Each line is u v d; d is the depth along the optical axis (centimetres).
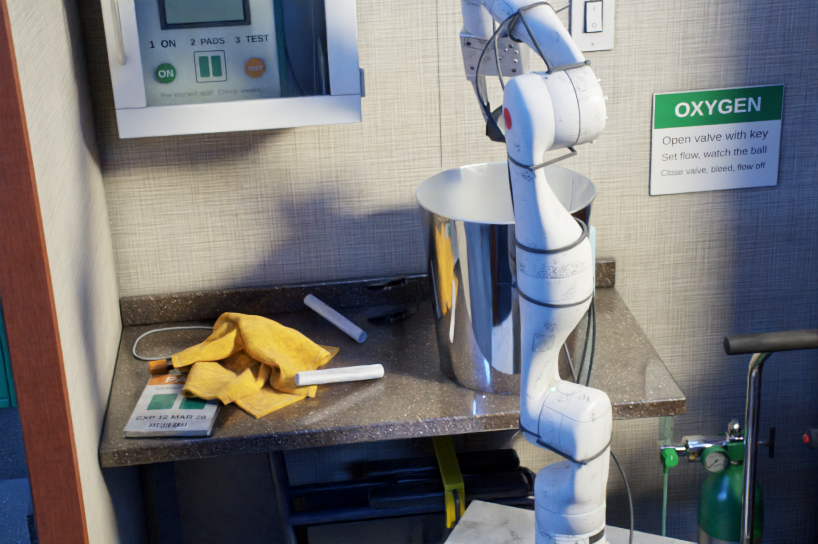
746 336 213.9
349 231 234.3
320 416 202.4
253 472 227.8
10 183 163.0
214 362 214.9
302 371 208.4
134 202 228.1
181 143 225.2
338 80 204.8
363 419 201.0
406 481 236.8
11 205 164.0
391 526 232.8
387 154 229.8
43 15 180.9
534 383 174.1
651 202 238.5
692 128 233.5
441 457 234.5
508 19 162.3
